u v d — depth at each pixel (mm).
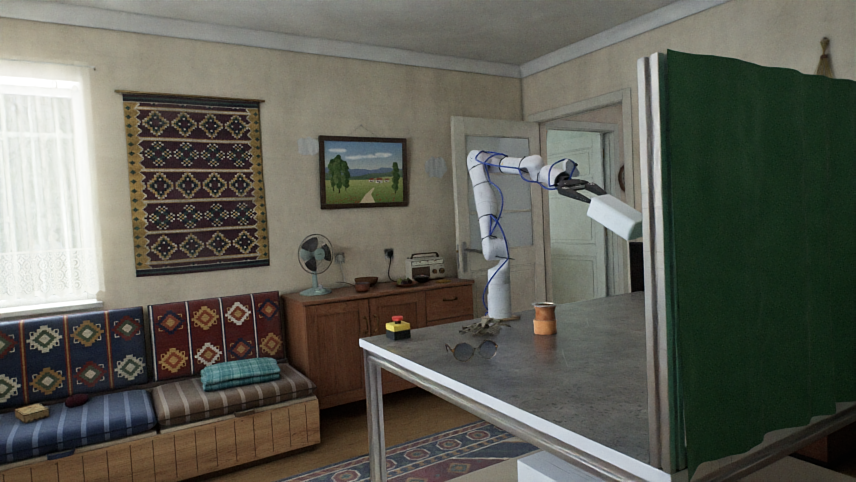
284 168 3610
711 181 888
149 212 3186
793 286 1012
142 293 3181
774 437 1030
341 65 3813
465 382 1409
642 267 3468
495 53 4196
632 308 2319
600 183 5410
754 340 957
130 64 3135
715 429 914
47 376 2791
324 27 3451
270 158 3561
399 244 4072
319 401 3273
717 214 896
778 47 2909
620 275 5365
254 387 2885
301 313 3277
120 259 3120
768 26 2945
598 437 1030
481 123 4188
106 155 3078
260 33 3453
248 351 3314
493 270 2200
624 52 3752
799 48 2823
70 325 2864
